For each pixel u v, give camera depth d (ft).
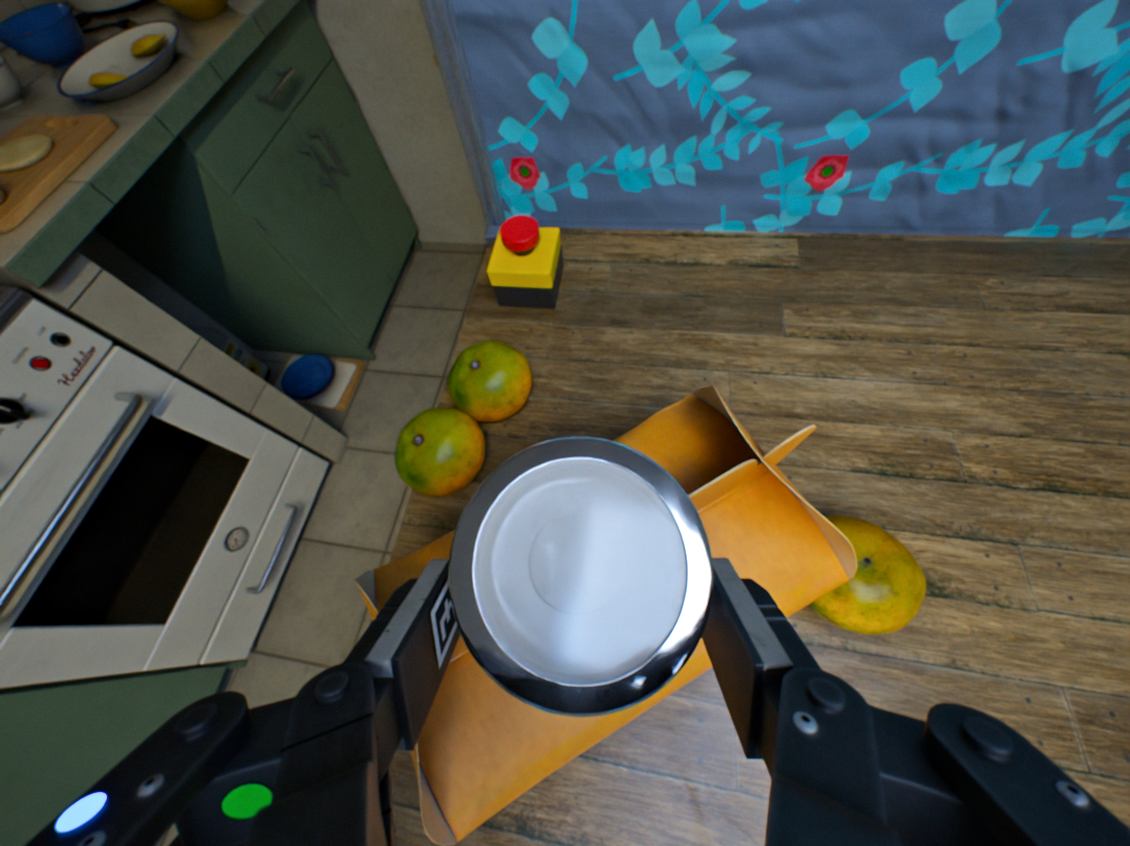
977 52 1.042
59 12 2.985
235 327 5.111
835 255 1.494
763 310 1.419
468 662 0.676
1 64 2.757
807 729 0.193
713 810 0.875
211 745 0.198
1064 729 0.879
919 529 1.073
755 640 0.253
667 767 0.913
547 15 1.096
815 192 1.414
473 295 1.578
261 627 4.021
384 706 0.241
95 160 2.390
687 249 1.576
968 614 0.983
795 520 0.732
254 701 3.748
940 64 1.072
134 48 2.825
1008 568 1.017
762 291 1.455
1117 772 0.844
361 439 4.828
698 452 0.802
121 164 2.432
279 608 4.082
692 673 0.693
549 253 1.389
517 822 0.897
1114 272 1.351
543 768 0.650
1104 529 1.034
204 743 0.200
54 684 2.540
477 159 1.432
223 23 3.068
